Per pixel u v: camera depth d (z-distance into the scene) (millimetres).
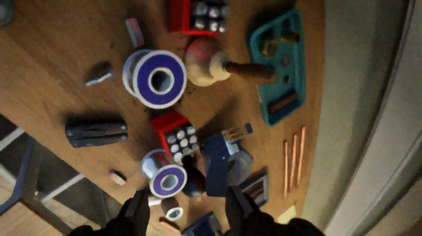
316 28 230
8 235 363
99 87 247
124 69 235
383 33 152
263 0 188
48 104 238
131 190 429
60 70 209
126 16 181
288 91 335
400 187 302
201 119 345
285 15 196
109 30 189
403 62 142
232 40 237
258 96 331
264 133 419
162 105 240
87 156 329
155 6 179
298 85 324
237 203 98
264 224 79
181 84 223
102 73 225
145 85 211
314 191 695
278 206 747
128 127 314
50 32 168
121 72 239
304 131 436
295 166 568
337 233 631
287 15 196
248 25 220
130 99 277
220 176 379
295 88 332
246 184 546
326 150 490
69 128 264
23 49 171
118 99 271
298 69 291
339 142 419
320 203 700
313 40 250
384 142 262
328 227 676
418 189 240
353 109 313
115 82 248
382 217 403
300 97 345
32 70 195
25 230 372
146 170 370
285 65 283
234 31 225
